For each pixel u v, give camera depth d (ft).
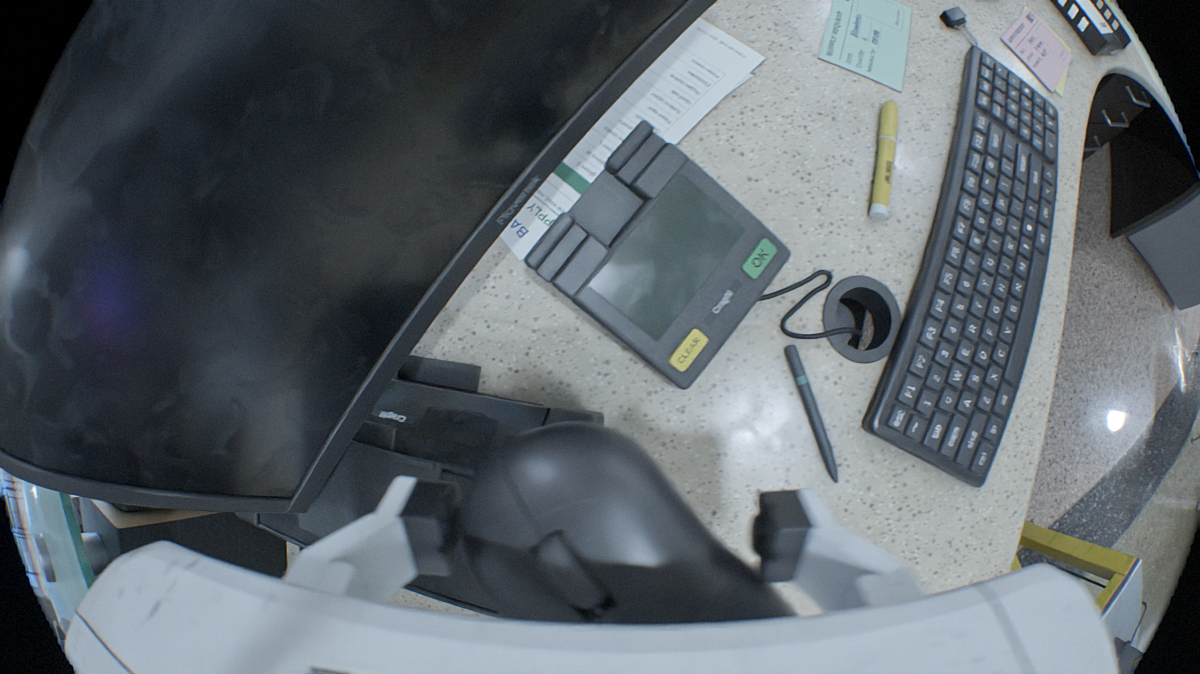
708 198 1.133
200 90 0.403
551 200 1.415
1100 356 3.122
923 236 1.242
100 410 0.478
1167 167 1.848
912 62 1.288
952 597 0.219
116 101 0.304
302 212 0.639
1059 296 1.140
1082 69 1.143
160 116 0.375
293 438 0.882
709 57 1.387
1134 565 1.065
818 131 1.320
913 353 1.154
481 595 1.010
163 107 0.372
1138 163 2.516
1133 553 2.710
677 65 1.400
